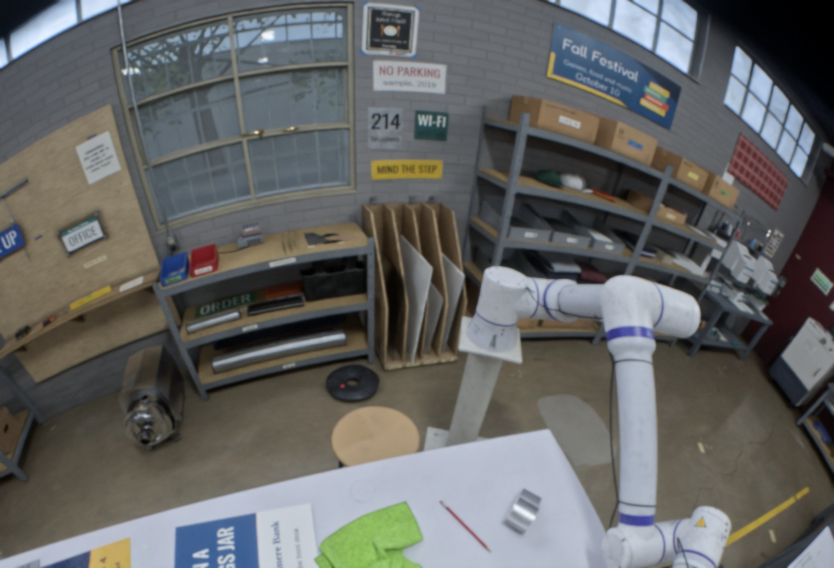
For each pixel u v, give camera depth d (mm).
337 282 1901
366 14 572
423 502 912
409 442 1344
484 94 1092
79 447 2137
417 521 888
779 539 1848
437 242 1805
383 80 995
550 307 1046
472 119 1259
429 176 1617
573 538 871
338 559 834
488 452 984
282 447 2098
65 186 945
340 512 897
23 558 818
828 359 1783
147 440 1880
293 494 919
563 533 877
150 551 843
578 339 2689
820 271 1523
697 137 1026
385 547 803
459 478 944
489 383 1462
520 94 1070
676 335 645
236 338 2367
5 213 842
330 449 2091
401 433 1362
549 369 2468
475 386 1486
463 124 1292
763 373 2921
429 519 891
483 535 873
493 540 868
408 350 2365
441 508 905
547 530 880
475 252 2193
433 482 938
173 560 835
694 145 1110
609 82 842
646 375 618
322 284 1893
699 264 2128
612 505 1951
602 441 2168
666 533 699
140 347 2162
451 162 1538
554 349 2591
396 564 804
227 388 2333
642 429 646
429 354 2403
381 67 914
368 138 1335
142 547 848
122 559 830
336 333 2214
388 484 934
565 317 1054
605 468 2070
